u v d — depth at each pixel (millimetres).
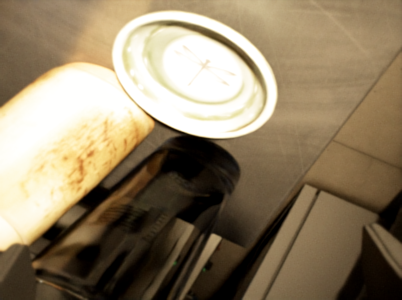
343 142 1479
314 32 272
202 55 302
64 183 305
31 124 307
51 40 357
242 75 301
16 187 285
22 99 324
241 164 375
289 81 302
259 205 404
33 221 291
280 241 1490
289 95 310
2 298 94
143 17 280
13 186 284
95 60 355
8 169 287
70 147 310
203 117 333
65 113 318
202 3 286
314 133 325
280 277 1413
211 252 1670
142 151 412
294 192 1730
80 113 322
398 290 90
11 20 358
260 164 367
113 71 354
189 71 316
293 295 1384
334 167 1568
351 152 1496
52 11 336
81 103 326
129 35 296
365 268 109
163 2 296
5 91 425
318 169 1602
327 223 1564
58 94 326
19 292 102
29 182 290
